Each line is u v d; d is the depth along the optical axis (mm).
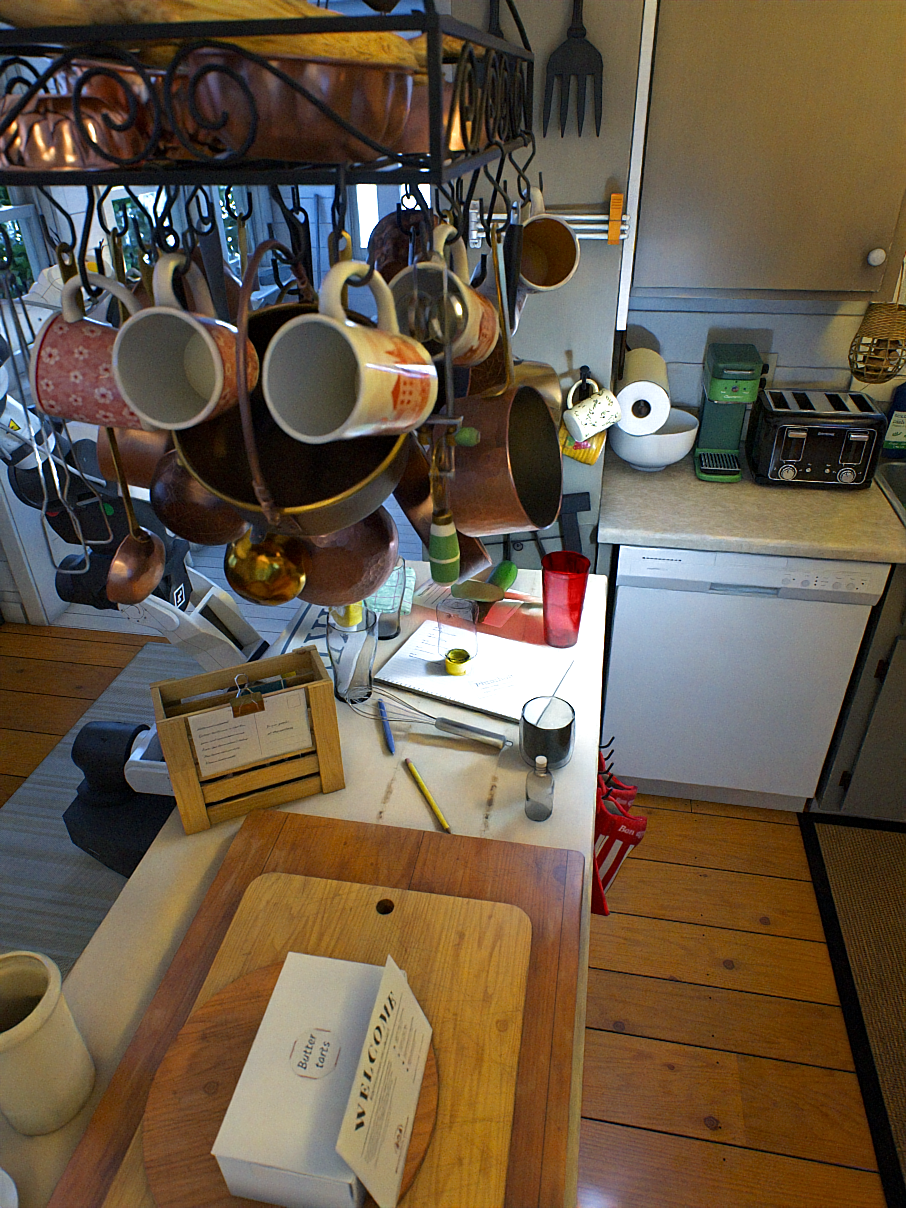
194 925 964
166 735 1029
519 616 1580
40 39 492
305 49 649
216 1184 700
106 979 939
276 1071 696
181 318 612
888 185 1691
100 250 624
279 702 1078
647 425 1852
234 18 589
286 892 966
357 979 765
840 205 1725
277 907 949
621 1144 1598
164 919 1007
